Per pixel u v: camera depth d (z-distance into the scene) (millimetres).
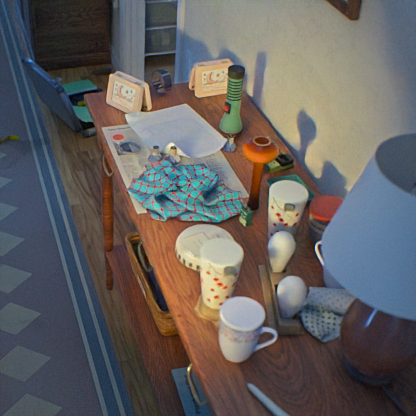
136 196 1761
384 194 1027
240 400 1303
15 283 2706
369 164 1081
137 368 2394
